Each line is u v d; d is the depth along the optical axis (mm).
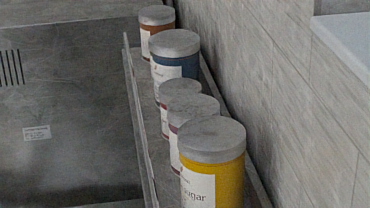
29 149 1251
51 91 1195
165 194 670
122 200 1354
